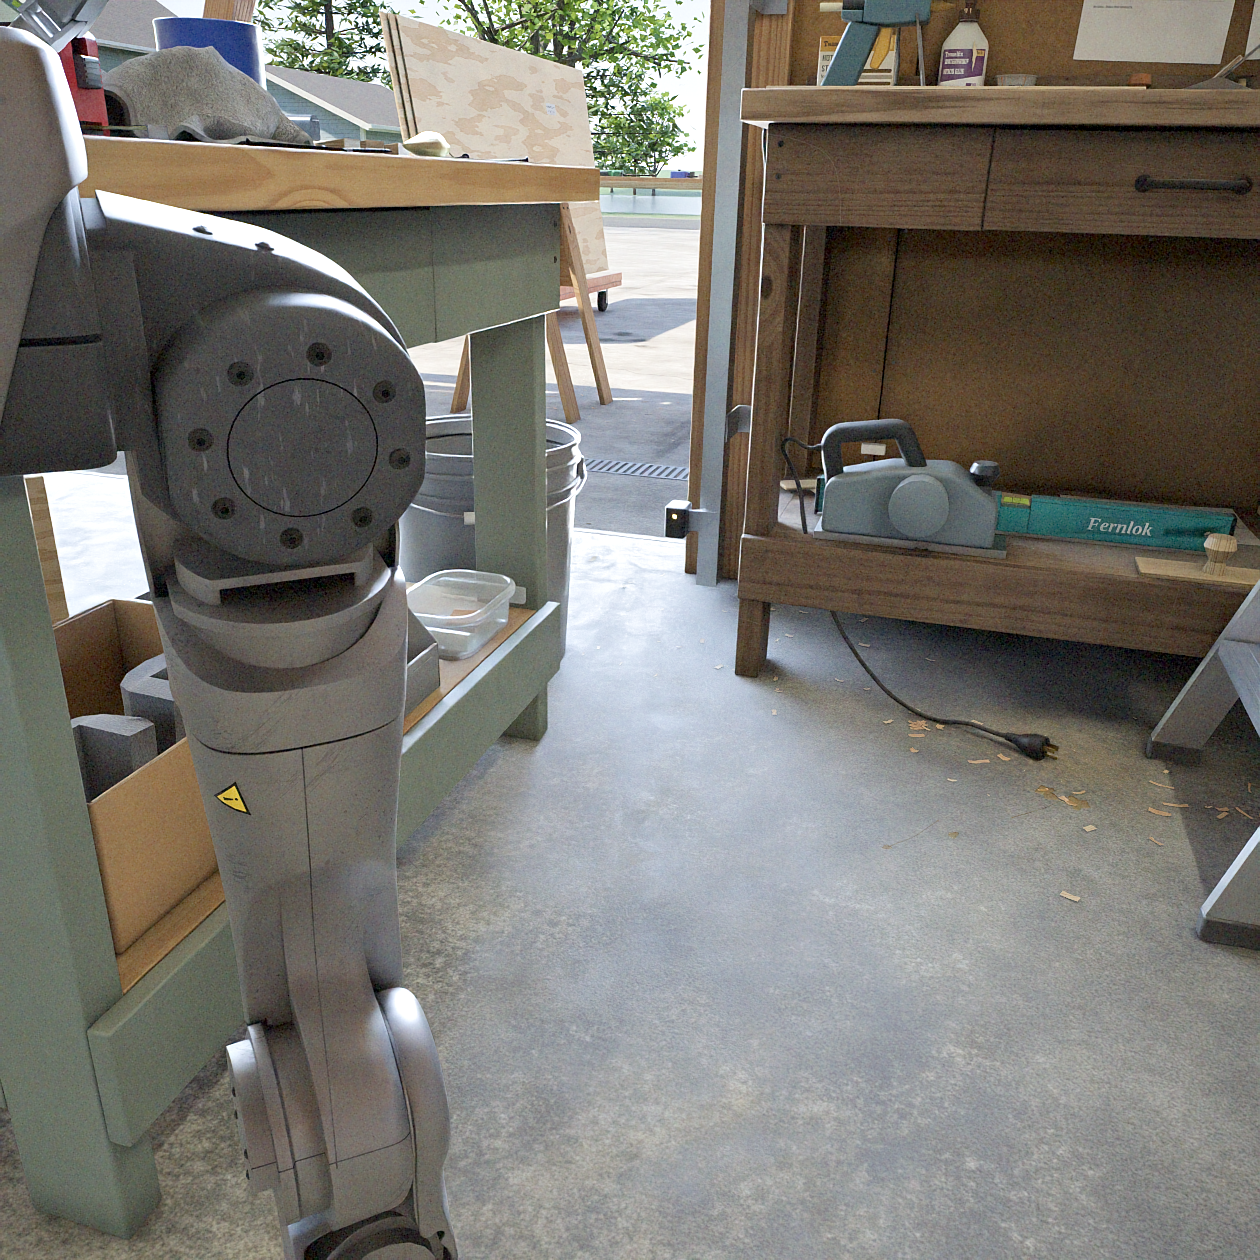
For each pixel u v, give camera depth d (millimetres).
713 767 1477
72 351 292
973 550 1588
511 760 1481
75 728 894
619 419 3634
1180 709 1488
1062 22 1724
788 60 1826
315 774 416
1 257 271
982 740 1568
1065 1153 896
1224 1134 918
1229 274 1779
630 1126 911
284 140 1018
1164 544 1630
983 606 1578
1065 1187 866
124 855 780
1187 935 1165
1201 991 1083
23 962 720
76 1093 755
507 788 1413
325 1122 432
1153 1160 892
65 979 713
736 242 1853
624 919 1167
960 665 1815
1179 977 1102
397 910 487
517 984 1069
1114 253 1817
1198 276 1793
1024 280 1871
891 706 1664
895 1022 1033
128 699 955
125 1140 758
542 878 1232
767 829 1337
